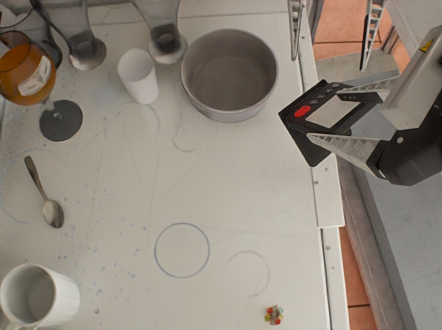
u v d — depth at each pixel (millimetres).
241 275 659
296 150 720
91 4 848
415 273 1299
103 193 703
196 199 697
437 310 1261
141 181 708
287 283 654
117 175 712
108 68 776
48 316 552
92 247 676
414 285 1287
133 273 662
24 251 675
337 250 674
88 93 761
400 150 378
